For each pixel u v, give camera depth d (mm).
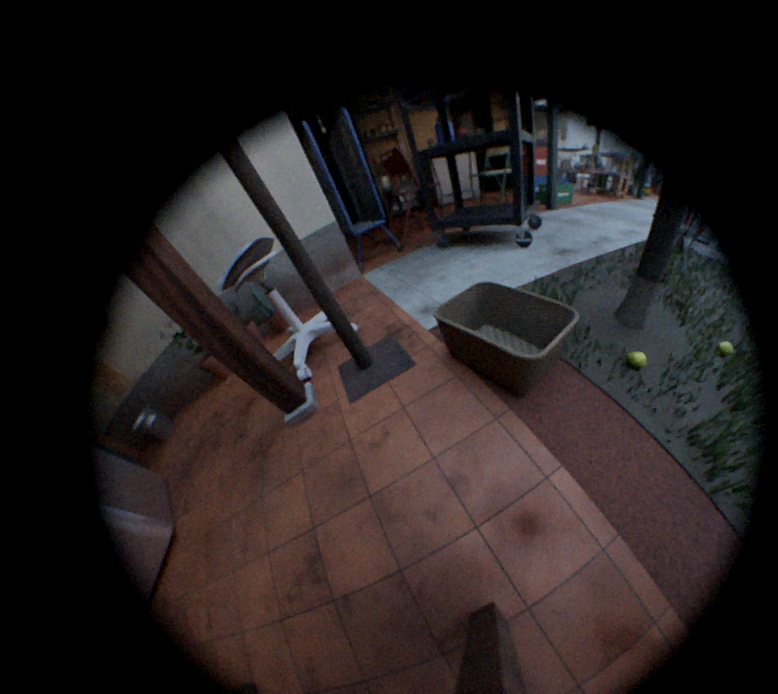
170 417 1294
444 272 1107
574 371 565
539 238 1164
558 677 230
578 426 481
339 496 546
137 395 1003
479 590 360
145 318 785
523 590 338
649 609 238
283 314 810
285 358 1062
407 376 714
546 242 1105
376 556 443
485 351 514
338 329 639
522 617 312
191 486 759
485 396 595
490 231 1420
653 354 509
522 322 620
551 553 360
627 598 266
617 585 286
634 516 341
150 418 1017
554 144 1056
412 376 708
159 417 1094
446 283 1020
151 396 1089
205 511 649
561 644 263
